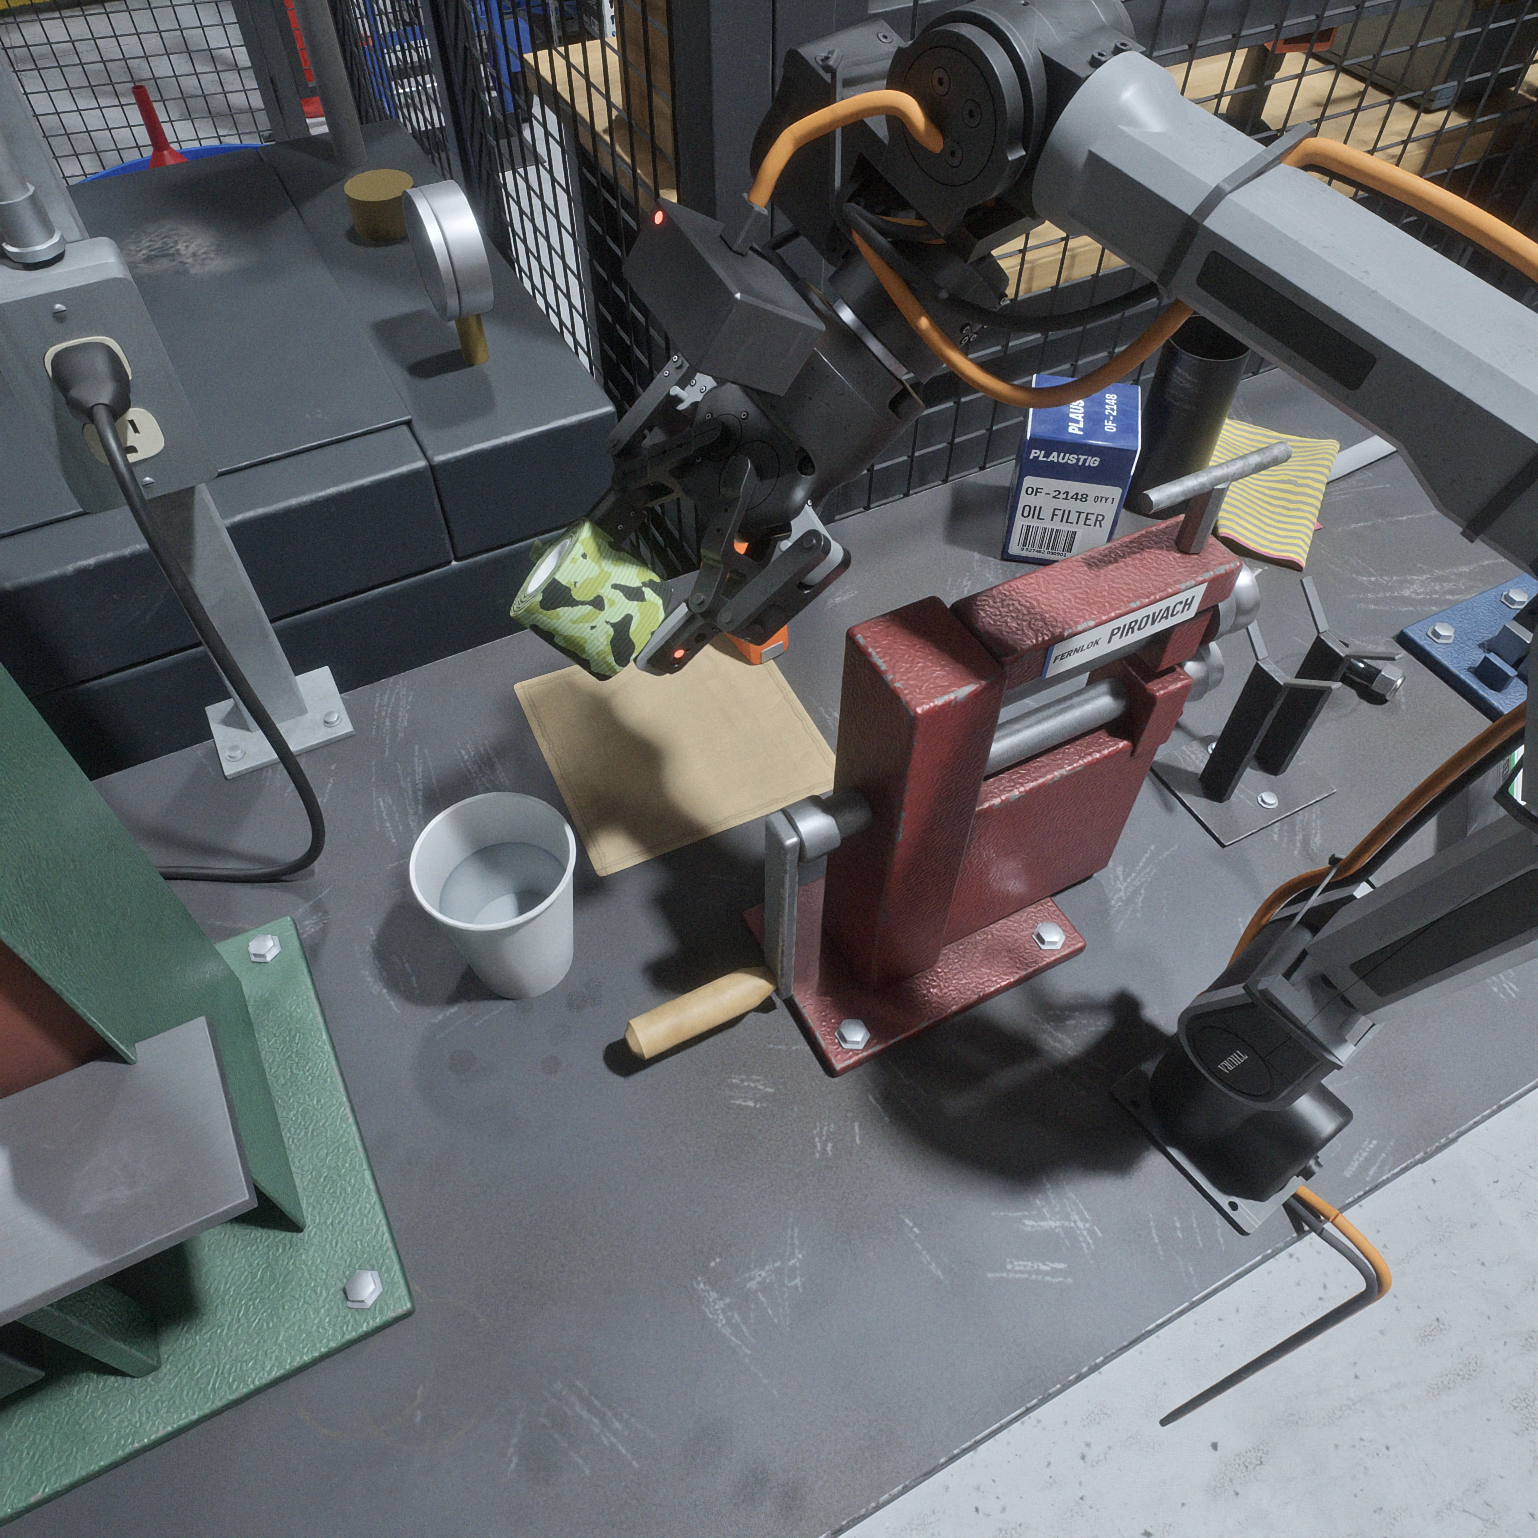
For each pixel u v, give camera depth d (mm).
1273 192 352
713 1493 537
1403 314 327
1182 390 879
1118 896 740
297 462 953
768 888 598
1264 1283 1423
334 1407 559
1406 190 345
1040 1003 693
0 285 527
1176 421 899
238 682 596
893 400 479
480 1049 674
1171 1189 625
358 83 2072
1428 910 430
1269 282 345
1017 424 1431
